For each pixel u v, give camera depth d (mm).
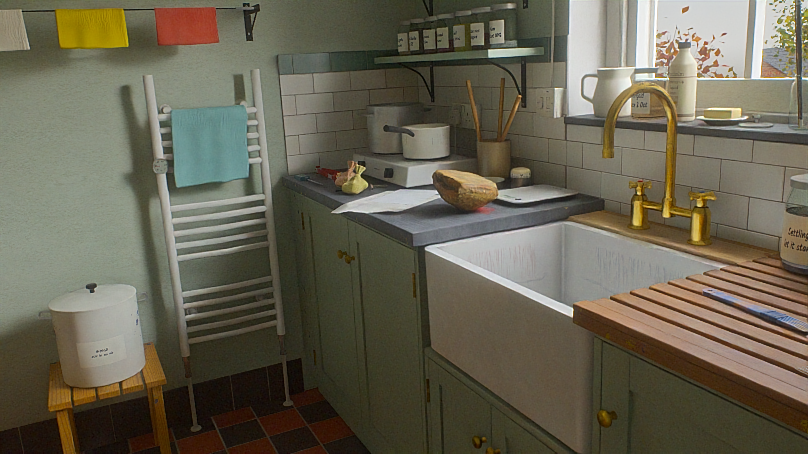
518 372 1329
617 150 1790
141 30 2244
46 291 2266
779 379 825
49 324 2289
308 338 2639
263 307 2622
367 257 1973
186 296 2399
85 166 2246
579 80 1947
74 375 2044
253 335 2626
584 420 1175
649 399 1013
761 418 842
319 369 2567
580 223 1773
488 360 1427
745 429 866
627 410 1060
